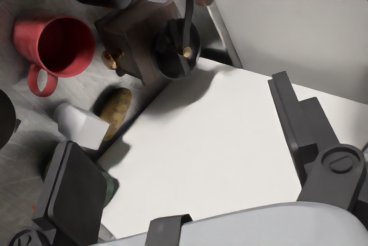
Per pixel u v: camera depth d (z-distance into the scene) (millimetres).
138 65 567
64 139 623
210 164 554
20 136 571
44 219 125
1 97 469
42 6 530
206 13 631
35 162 602
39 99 572
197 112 638
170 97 697
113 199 595
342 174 94
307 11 493
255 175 508
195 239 80
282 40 576
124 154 652
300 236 72
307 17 502
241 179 514
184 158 584
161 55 581
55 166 142
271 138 536
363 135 475
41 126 588
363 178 95
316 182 96
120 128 692
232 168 532
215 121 606
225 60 712
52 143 611
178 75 569
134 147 652
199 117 628
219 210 498
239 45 671
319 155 101
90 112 590
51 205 128
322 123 116
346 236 69
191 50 583
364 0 420
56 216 128
